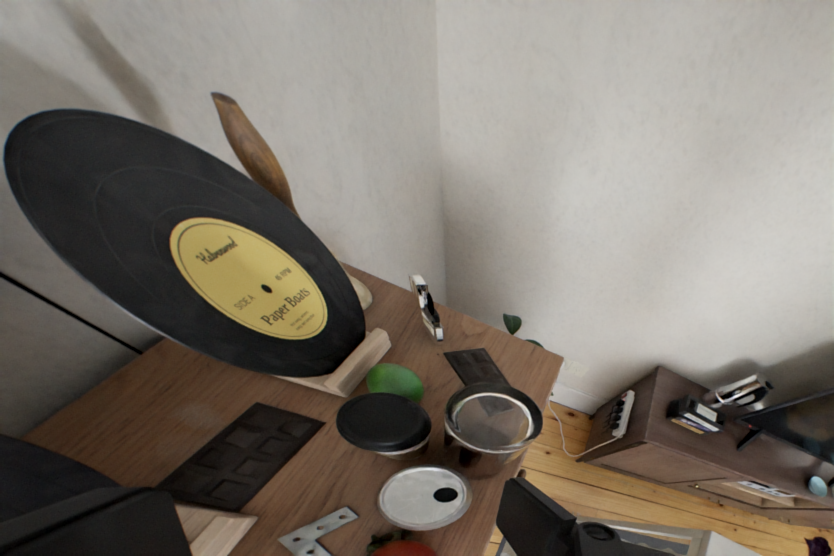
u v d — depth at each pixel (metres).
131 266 0.138
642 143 0.426
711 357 0.853
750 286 0.610
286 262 0.197
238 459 0.223
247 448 0.227
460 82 0.403
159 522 0.051
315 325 0.228
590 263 0.634
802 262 0.542
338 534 0.236
